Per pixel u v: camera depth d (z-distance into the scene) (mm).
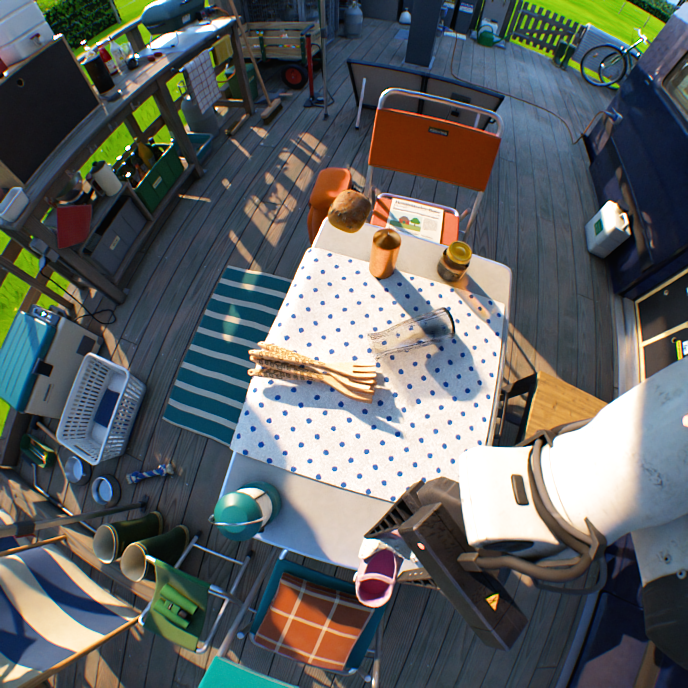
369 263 807
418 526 177
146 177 1398
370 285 815
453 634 1060
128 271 1602
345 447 681
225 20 1341
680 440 103
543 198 1927
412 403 718
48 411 1113
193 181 1852
